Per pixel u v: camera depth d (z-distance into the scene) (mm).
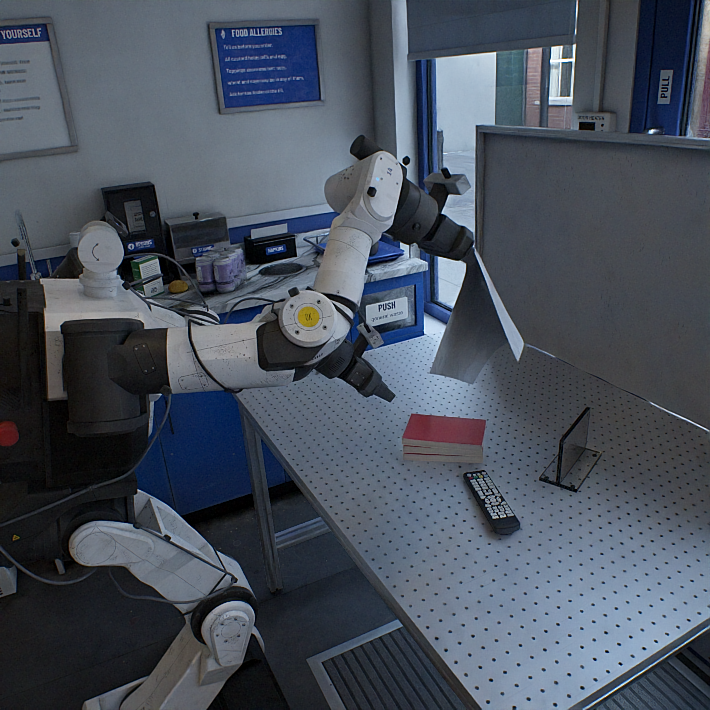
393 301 2420
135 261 2145
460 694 909
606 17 1498
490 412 1564
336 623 1945
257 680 1554
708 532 1111
